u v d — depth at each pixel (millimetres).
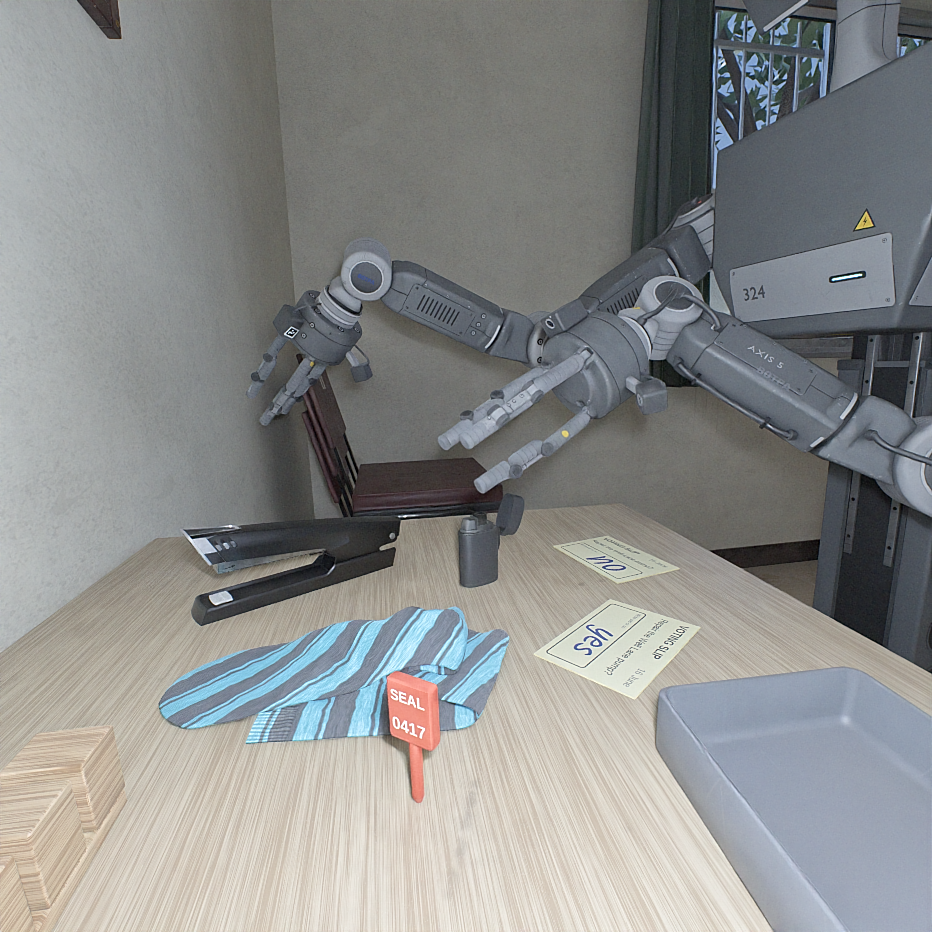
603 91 1782
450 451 1939
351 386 1836
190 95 813
